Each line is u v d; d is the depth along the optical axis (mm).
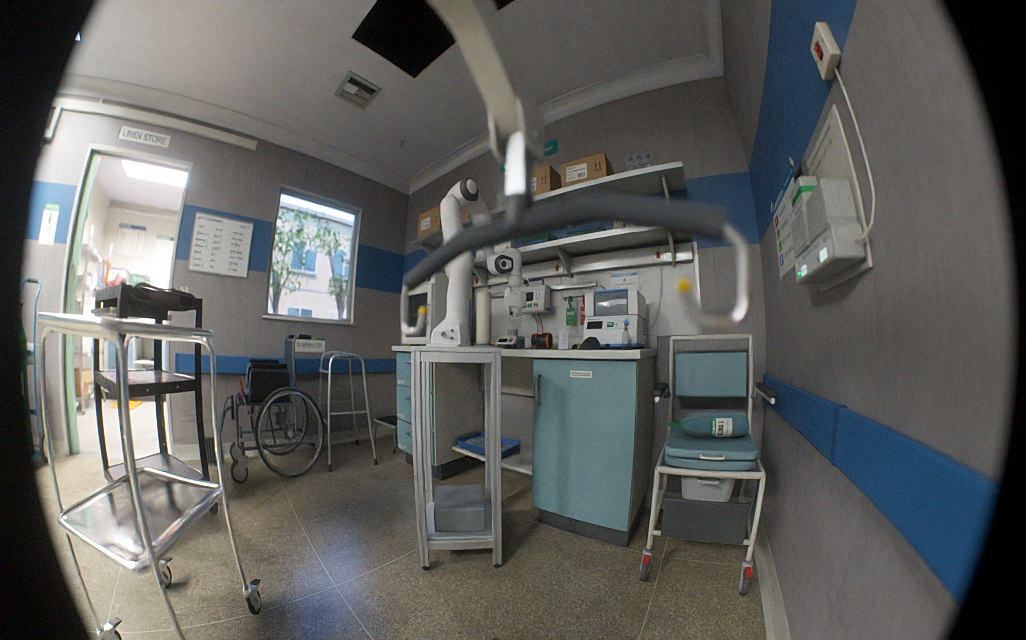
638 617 832
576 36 1541
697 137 1598
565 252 2022
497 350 1247
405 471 2217
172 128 1053
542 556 1285
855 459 327
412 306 2518
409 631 769
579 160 1828
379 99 2005
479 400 2514
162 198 2033
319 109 1927
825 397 559
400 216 3383
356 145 2539
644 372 1434
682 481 1118
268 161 1973
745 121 1219
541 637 798
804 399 681
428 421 1501
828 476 475
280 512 1240
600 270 1991
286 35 1147
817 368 632
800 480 676
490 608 939
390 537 1327
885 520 192
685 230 253
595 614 887
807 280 571
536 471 1550
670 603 860
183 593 400
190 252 1395
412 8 1278
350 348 2825
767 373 1294
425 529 1137
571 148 2170
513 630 832
